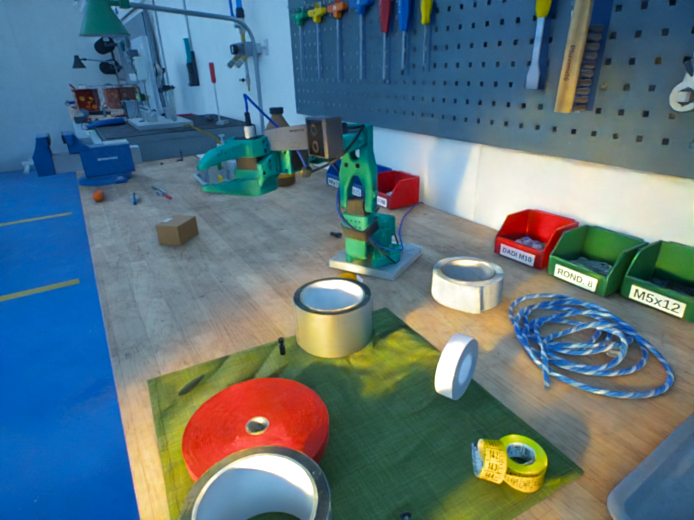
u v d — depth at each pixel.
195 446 0.427
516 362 0.555
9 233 3.799
